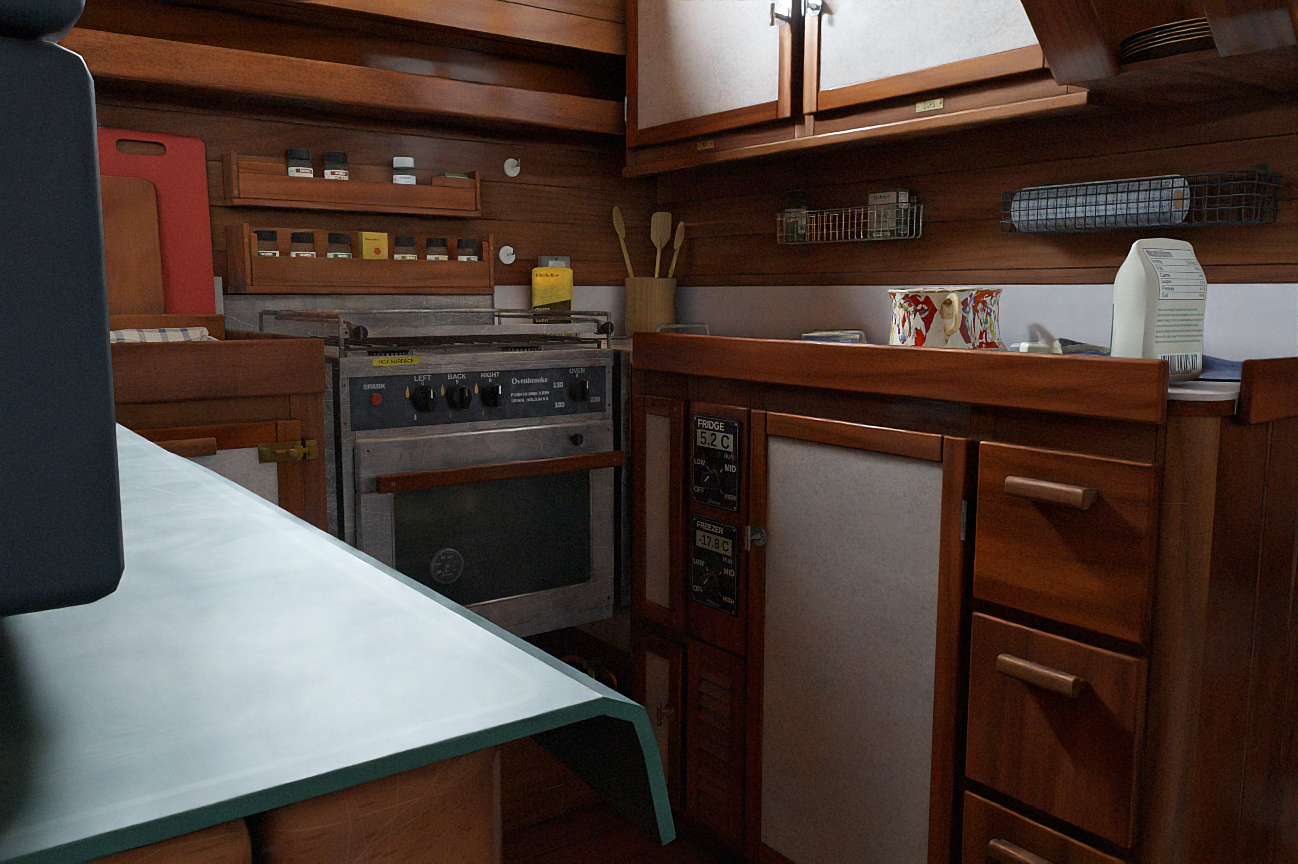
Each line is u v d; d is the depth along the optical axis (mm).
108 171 1851
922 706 1407
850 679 1512
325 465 1581
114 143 1855
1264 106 1448
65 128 157
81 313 161
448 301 2276
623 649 2012
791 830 1639
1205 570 1132
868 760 1495
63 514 162
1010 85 1530
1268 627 1247
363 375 1629
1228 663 1192
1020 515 1256
